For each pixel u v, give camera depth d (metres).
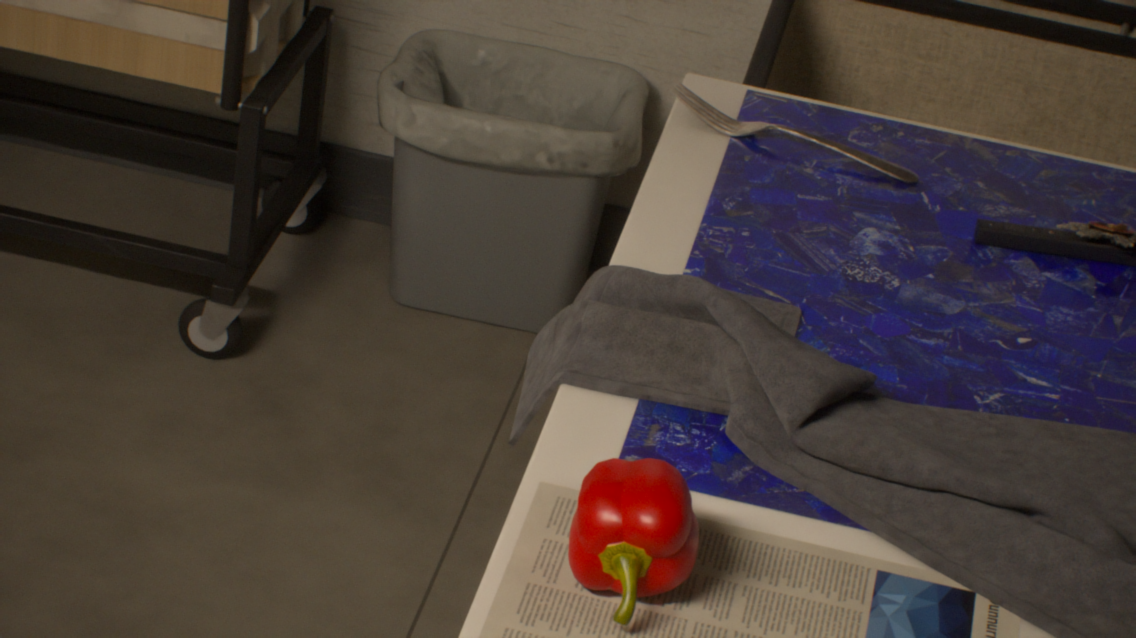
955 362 1.822
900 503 1.651
